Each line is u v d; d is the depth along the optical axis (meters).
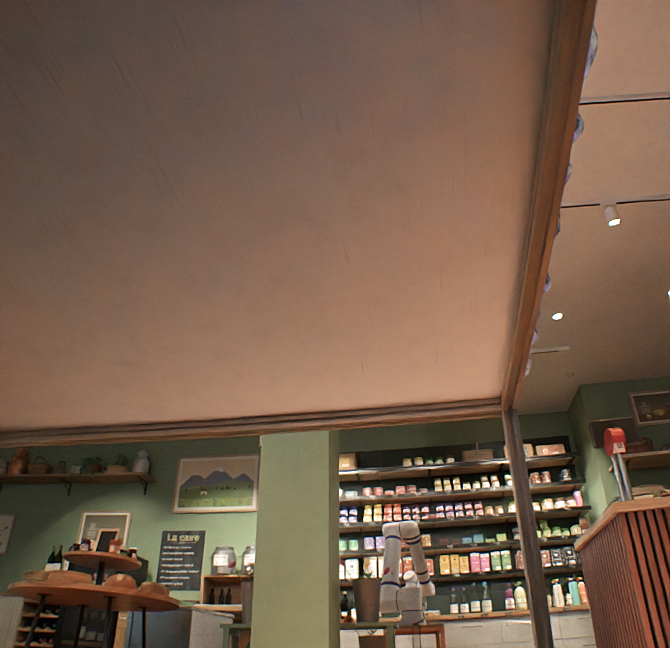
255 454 6.090
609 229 3.568
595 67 2.603
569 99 0.621
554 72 0.597
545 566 4.799
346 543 5.445
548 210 0.779
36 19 0.559
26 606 5.200
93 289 0.961
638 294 4.161
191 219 0.825
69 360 1.163
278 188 0.778
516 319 1.029
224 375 1.219
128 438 1.430
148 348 1.125
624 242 3.671
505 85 0.642
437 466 5.467
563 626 4.408
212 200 0.794
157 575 5.500
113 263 0.904
